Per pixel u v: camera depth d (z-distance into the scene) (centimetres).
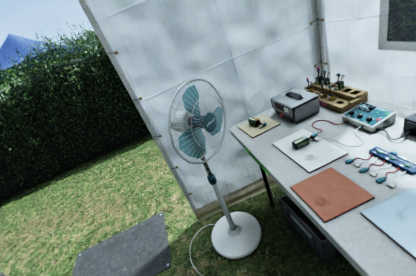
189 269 157.3
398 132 97.4
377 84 124.2
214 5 126.8
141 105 139.7
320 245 125.5
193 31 129.6
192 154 103.9
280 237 153.3
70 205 288.5
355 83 138.2
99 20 116.1
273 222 164.8
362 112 110.2
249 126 145.7
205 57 137.4
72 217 263.8
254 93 155.4
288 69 154.5
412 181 76.6
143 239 195.2
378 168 85.4
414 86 106.3
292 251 142.8
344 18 126.0
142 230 204.7
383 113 103.1
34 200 334.5
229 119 159.3
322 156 100.2
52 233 251.2
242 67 145.7
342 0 122.4
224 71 143.8
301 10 139.6
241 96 154.3
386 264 59.9
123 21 118.5
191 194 179.0
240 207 187.4
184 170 168.1
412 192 72.6
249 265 144.9
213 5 126.7
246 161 179.0
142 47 126.1
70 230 244.1
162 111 144.9
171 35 127.0
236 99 154.2
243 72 147.3
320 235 144.2
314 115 131.3
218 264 152.9
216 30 132.6
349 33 127.1
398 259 59.9
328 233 72.3
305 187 89.3
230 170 178.9
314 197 84.0
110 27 118.6
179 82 139.7
